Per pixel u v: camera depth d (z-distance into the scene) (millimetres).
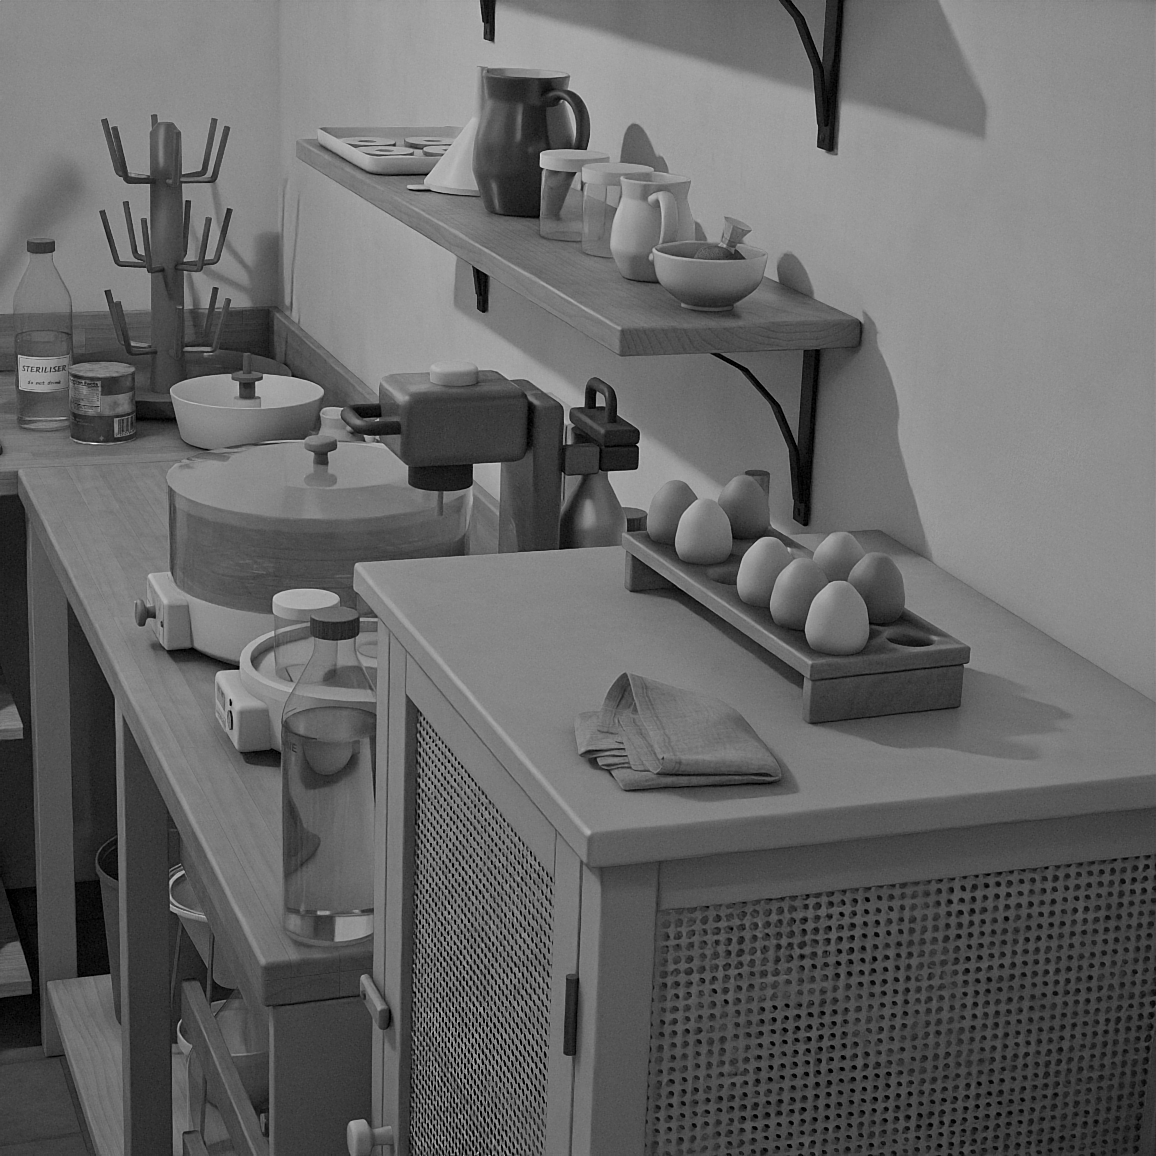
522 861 1584
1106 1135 1596
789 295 2081
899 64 1911
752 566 1633
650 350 1940
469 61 2972
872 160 1966
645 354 1941
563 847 1460
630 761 1455
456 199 2522
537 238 2311
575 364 2676
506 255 2217
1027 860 1496
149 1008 2808
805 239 2095
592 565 1857
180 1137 3200
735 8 2204
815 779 1460
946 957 1507
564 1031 1459
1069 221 1688
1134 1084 1605
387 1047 1903
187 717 2481
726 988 1986
